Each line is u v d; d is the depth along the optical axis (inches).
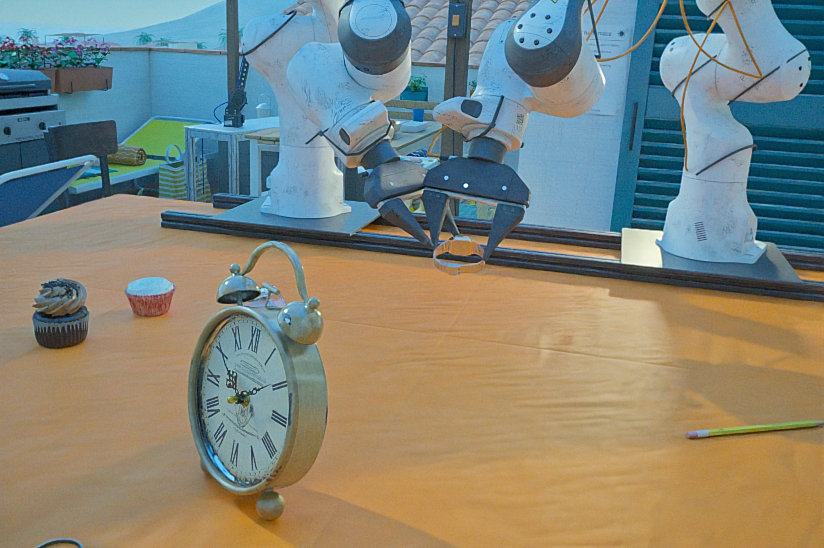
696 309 50.06
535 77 40.16
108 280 50.17
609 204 90.92
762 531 27.06
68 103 215.59
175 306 46.09
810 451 32.71
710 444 32.89
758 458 31.94
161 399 34.52
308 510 27.00
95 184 188.33
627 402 36.43
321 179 63.14
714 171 54.82
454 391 36.70
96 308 45.15
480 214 121.11
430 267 56.45
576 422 34.25
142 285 44.17
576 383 38.21
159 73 250.51
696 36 55.29
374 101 44.97
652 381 38.87
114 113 235.83
